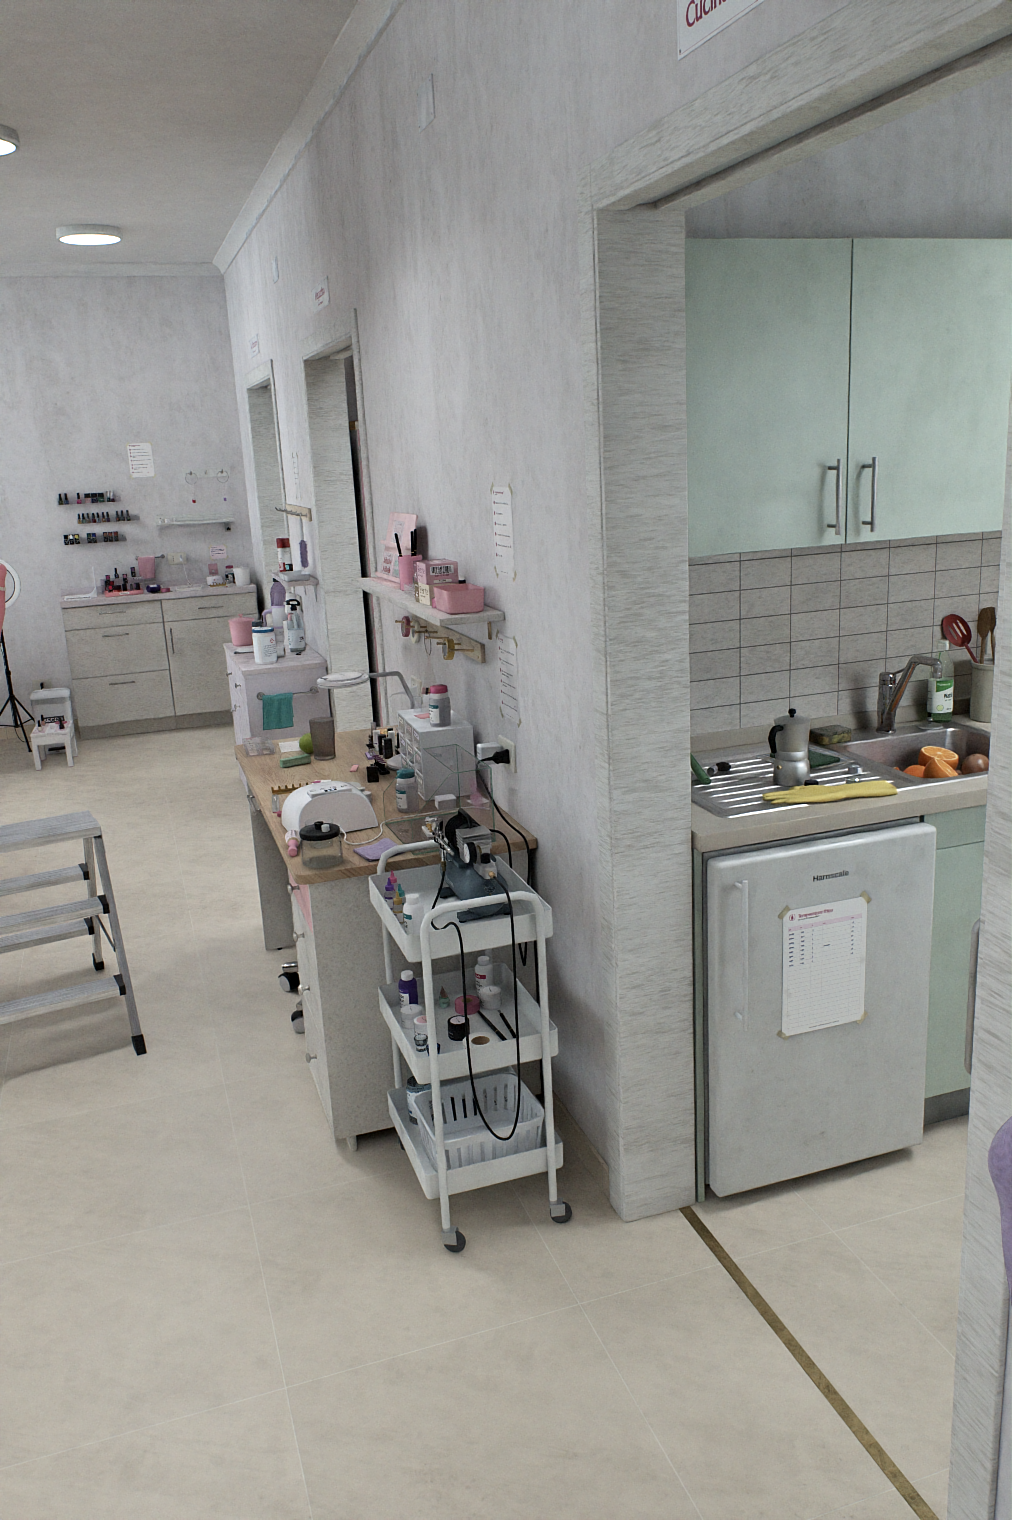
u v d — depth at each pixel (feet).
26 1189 9.521
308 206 15.224
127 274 24.110
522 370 8.535
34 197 17.753
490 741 10.532
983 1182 4.672
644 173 6.278
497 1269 8.313
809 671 10.415
